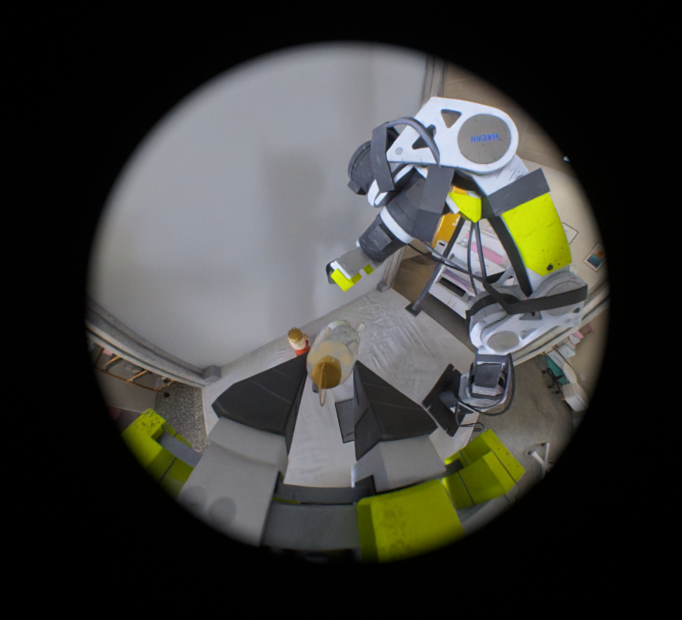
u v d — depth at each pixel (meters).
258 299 0.252
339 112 0.101
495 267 0.899
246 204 0.137
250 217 0.152
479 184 0.052
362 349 0.367
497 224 0.070
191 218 0.096
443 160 0.053
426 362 0.336
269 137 0.091
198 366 0.217
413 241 2.506
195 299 0.156
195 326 0.175
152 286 0.091
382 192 0.101
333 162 0.163
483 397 0.141
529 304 0.058
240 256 0.178
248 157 0.096
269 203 0.157
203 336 0.198
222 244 0.147
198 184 0.079
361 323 0.123
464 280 1.424
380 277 0.541
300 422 0.219
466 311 0.144
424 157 0.059
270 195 0.150
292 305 0.330
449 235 2.791
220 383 0.243
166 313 0.123
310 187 0.176
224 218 0.128
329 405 0.253
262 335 0.320
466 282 1.385
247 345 0.302
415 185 0.079
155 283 0.094
